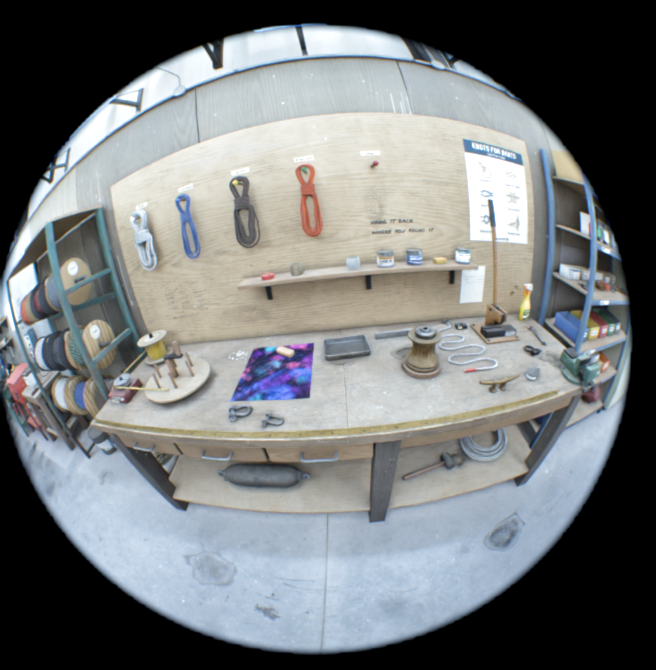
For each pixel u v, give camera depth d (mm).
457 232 1100
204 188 1053
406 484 1225
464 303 1281
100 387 1102
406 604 696
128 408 983
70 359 1126
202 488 1329
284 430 819
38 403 1408
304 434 793
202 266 1254
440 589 719
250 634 562
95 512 1160
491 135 794
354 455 873
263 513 1349
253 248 1205
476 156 882
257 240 1132
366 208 1087
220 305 1361
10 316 1502
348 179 1025
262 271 1261
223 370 1185
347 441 774
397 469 1325
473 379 883
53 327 1479
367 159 970
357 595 817
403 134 887
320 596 837
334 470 1392
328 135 921
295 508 1196
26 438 1671
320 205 1093
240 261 1239
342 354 1127
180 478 1392
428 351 921
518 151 798
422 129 859
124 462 1696
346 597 815
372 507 1103
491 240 1094
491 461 1191
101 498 1307
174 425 877
